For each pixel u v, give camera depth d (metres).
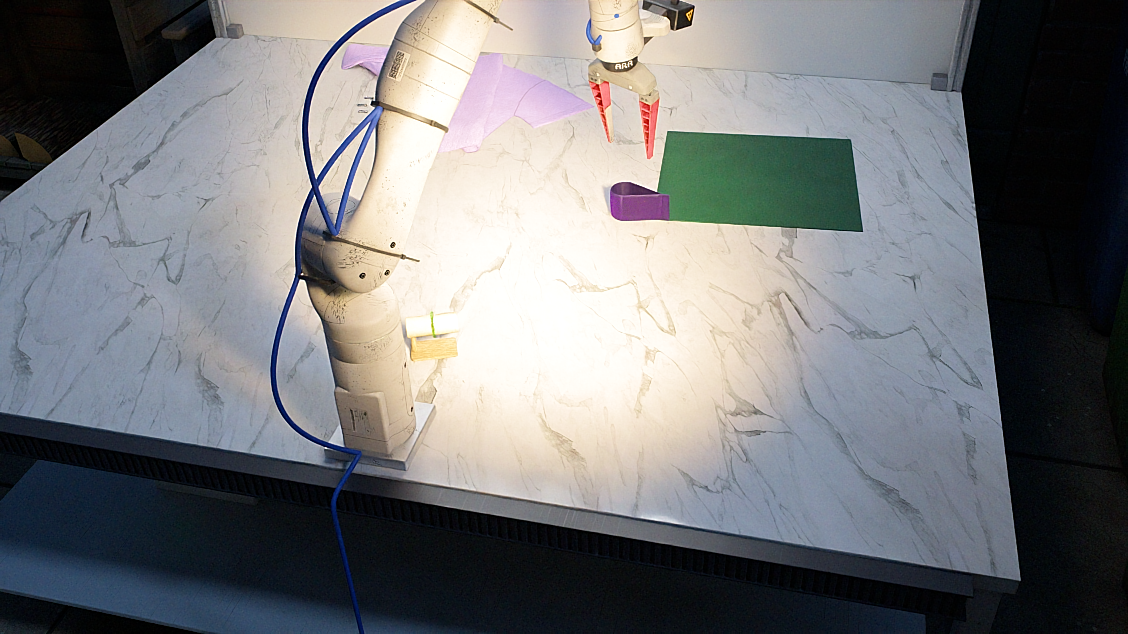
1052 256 2.913
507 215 1.796
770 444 1.329
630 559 1.241
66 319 1.590
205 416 1.403
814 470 1.290
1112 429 2.356
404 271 1.668
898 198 1.804
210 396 1.436
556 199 1.835
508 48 2.351
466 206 1.825
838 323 1.526
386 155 1.116
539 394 1.419
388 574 1.795
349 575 1.335
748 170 1.894
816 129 2.019
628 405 1.396
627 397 1.409
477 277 1.648
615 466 1.306
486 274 1.654
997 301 2.754
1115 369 2.323
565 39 2.305
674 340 1.505
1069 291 2.779
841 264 1.648
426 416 1.366
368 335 1.211
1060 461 2.288
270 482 1.325
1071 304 2.733
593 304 1.582
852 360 1.458
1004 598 1.995
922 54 2.135
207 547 1.855
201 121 2.126
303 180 1.916
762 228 1.739
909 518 1.223
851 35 2.147
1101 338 2.618
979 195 3.040
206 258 1.715
